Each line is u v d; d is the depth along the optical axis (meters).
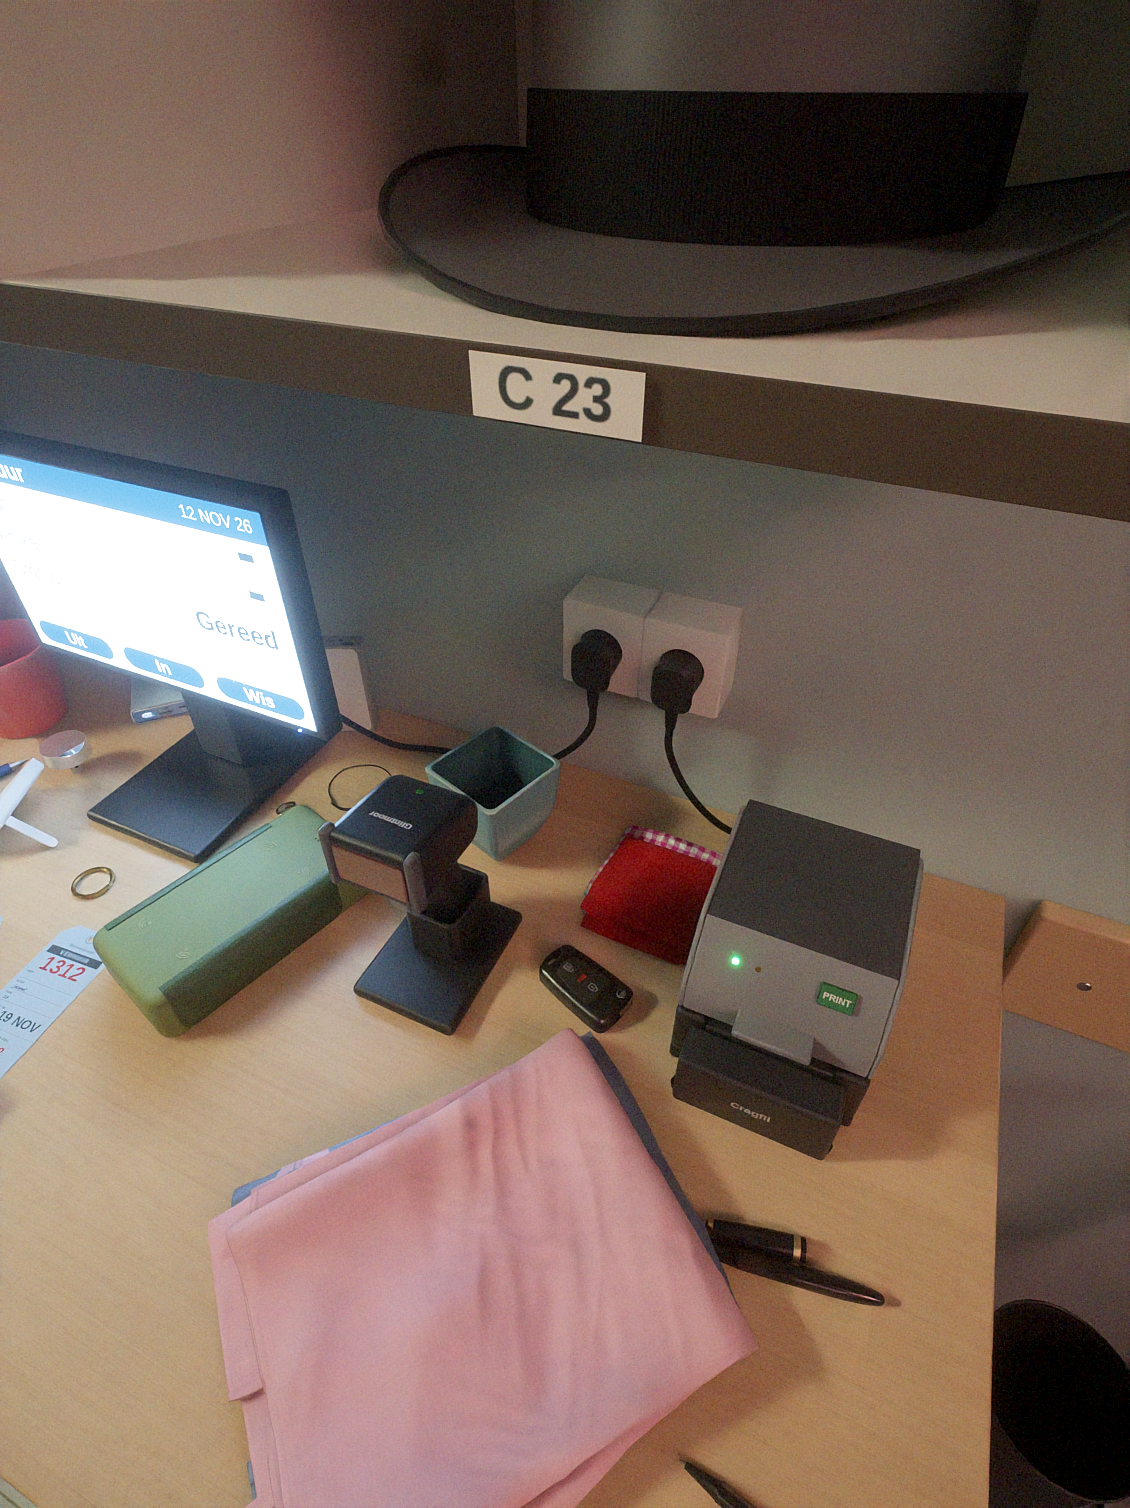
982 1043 0.584
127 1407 0.422
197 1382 0.430
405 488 0.703
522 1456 0.387
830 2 0.194
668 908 0.662
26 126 0.239
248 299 0.222
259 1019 0.596
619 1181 0.478
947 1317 0.454
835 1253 0.479
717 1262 0.460
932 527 0.537
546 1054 0.537
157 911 0.611
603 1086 0.522
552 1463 0.382
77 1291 0.462
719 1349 0.412
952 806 0.662
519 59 0.455
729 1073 0.507
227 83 0.295
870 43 0.201
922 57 0.207
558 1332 0.434
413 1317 0.434
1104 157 0.380
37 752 0.830
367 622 0.826
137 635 0.686
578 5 0.216
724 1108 0.525
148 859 0.717
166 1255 0.476
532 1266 0.458
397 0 0.360
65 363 0.786
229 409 0.733
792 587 0.606
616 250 0.229
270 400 0.708
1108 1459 0.769
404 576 0.766
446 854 0.511
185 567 0.604
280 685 0.642
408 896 0.492
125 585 0.650
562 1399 0.409
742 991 0.507
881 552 0.562
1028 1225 0.971
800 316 0.186
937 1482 0.401
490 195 0.322
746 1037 0.495
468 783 0.732
